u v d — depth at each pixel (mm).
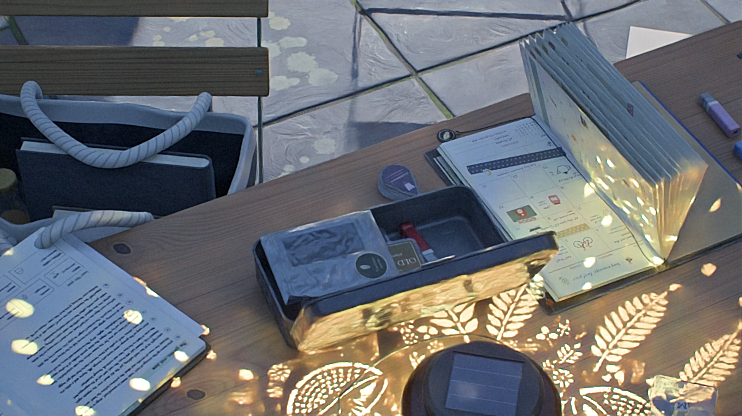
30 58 1606
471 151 1390
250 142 1457
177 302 1263
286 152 2480
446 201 1321
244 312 1256
